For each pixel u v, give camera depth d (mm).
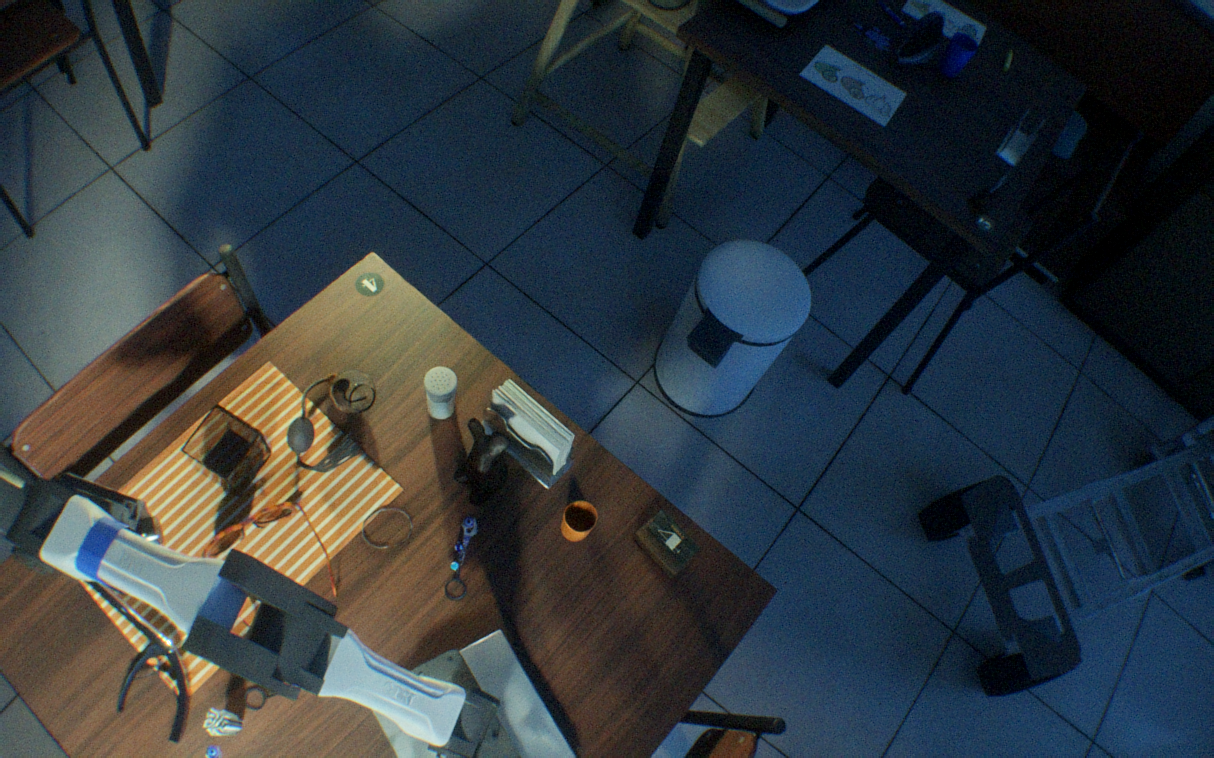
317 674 650
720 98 2167
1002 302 2455
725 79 2452
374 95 2362
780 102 1600
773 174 2507
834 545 1964
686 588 1082
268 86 2308
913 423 2175
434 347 1178
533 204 2273
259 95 2286
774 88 1587
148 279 1940
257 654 586
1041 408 2291
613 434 1993
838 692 1792
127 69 2249
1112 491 1871
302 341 1141
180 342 1101
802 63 1645
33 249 1910
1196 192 1884
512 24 2619
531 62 2545
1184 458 1968
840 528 1988
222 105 2244
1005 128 1693
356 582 1002
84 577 624
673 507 1133
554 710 976
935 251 1872
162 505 990
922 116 1645
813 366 2197
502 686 961
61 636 885
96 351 1823
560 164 2361
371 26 2503
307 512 1028
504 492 1097
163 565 588
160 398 1125
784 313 1720
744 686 1762
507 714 946
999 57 1830
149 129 2157
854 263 2400
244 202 2101
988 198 1534
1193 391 2282
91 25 1734
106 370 1007
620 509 1117
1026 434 2235
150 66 2077
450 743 777
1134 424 2341
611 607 1051
